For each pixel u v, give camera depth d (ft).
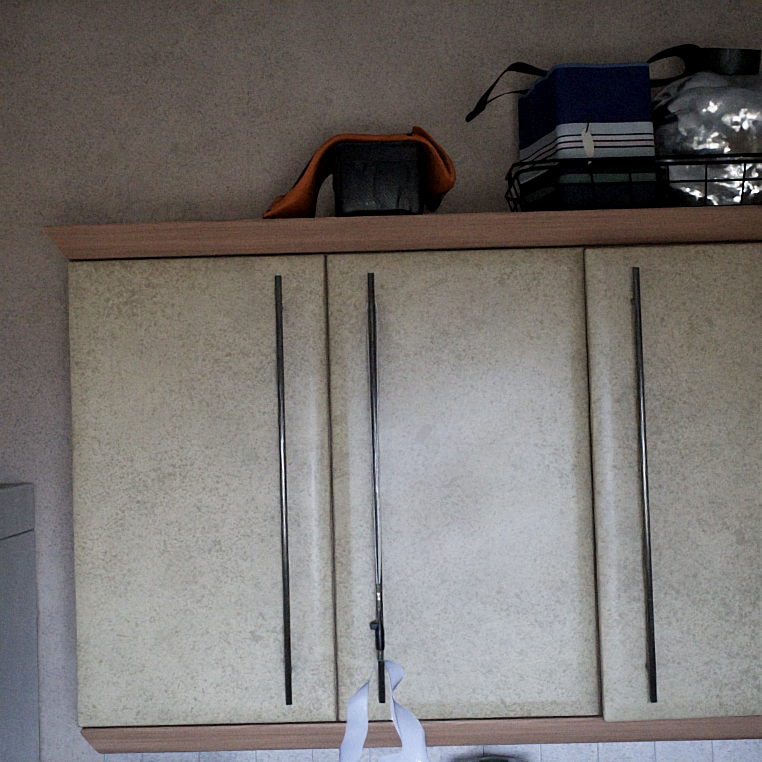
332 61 7.667
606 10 7.650
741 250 6.530
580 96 6.640
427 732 6.567
